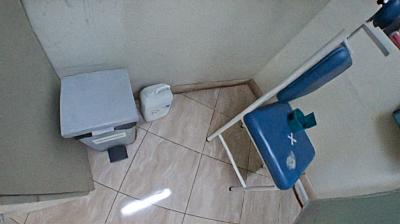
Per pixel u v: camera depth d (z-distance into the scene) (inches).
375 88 24.77
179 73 35.11
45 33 11.66
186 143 37.11
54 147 13.30
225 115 47.55
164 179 30.56
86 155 24.86
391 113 22.29
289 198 42.69
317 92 38.57
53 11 10.32
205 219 29.73
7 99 6.48
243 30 29.54
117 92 19.50
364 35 23.70
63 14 11.38
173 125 37.90
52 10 10.15
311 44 36.18
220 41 30.28
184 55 29.83
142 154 31.03
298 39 39.01
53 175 11.30
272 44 39.73
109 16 15.16
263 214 36.11
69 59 16.99
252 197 37.44
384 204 17.70
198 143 38.60
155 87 29.88
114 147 28.29
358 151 30.62
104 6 13.63
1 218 5.48
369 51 23.88
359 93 28.48
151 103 28.13
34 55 10.81
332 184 38.15
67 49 15.49
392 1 7.21
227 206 33.39
